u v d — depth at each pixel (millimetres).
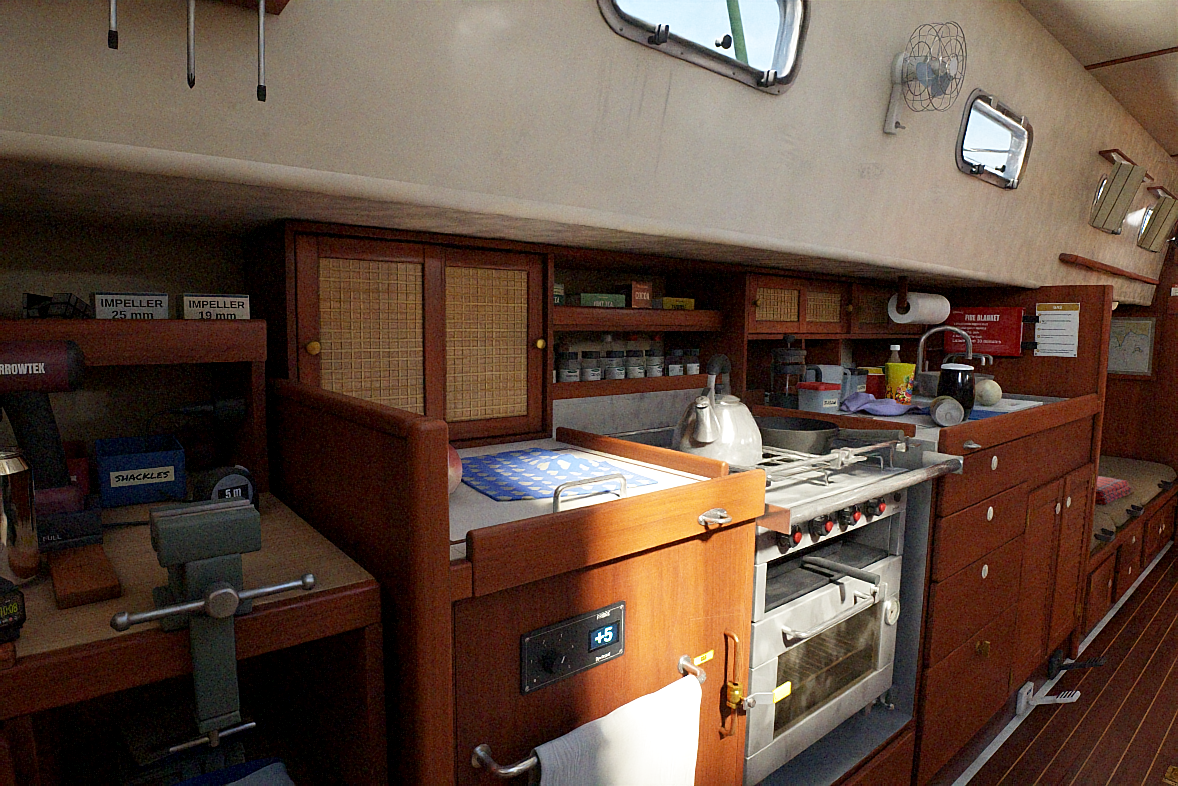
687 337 1825
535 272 1275
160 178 688
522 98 831
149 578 620
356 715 656
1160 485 3065
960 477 1368
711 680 911
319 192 721
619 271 1724
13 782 441
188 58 546
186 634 520
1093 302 2091
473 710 666
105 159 586
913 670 1371
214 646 520
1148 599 2662
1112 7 1574
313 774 802
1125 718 1830
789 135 1172
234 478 792
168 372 1130
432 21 735
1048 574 1879
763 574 1020
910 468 1359
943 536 1338
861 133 1308
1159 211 2743
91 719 850
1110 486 2685
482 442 1217
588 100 893
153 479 875
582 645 748
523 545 666
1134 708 1878
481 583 638
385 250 1072
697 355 1679
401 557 636
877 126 1336
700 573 875
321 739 762
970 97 1540
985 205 1763
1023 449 1616
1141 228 2871
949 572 1377
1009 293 2288
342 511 763
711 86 1024
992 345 2303
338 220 992
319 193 727
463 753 662
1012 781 1583
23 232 974
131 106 588
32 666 456
